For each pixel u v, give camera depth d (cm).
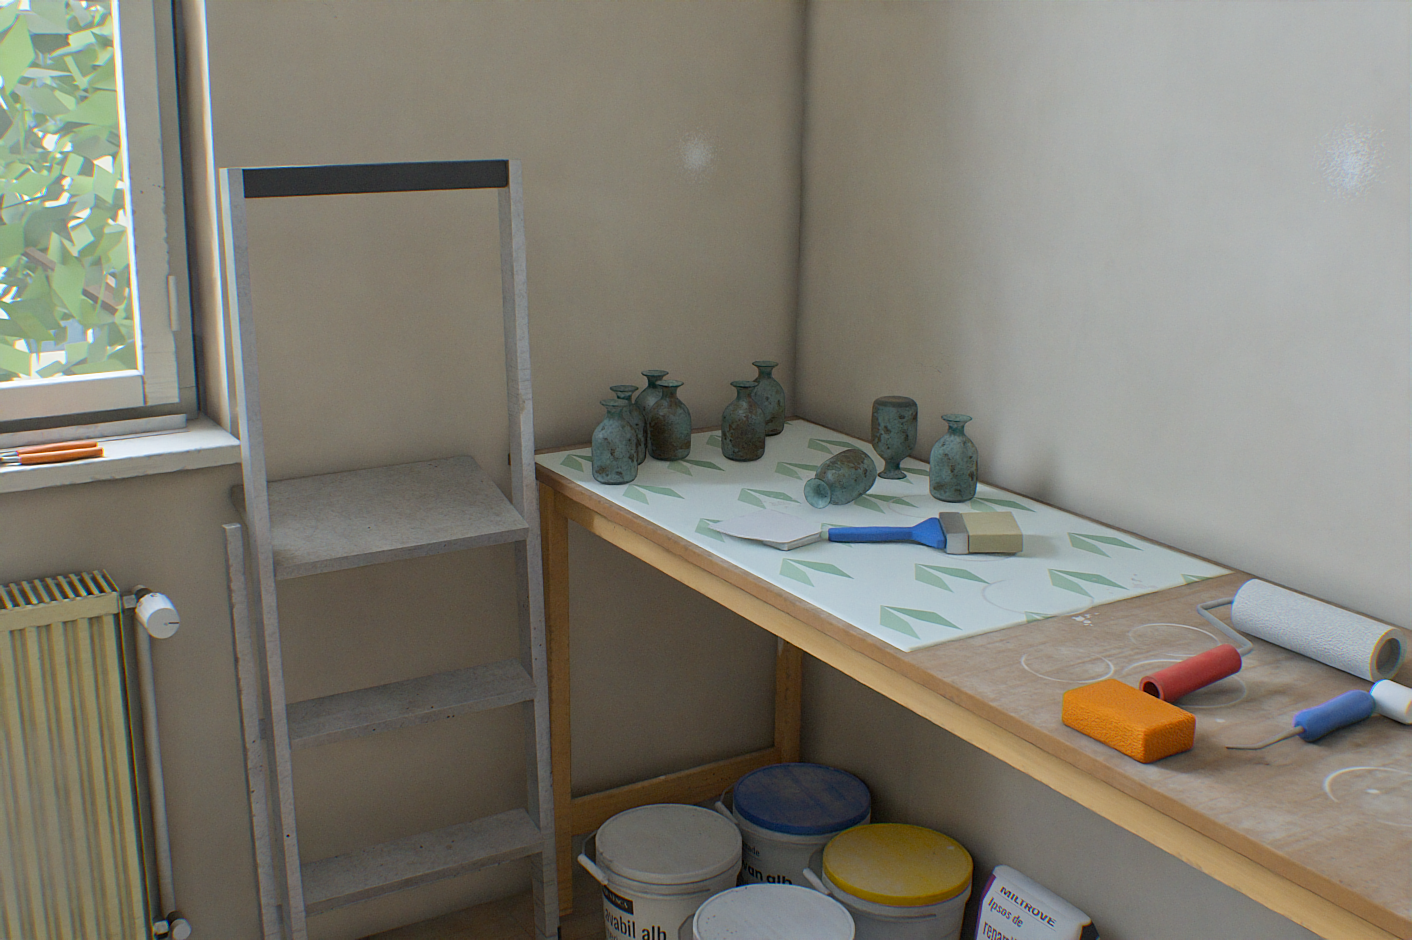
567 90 239.6
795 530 203.2
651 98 247.6
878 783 269.1
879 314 252.5
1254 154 185.7
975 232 230.3
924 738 256.4
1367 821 129.5
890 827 252.6
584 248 247.4
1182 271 197.7
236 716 234.0
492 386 244.3
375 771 248.7
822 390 268.8
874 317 253.7
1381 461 176.1
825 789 265.6
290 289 223.6
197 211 224.6
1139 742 139.7
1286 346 185.4
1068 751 144.3
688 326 261.1
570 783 256.7
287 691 237.5
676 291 258.3
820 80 258.0
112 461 208.8
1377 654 156.7
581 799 260.7
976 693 155.6
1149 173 200.2
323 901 220.7
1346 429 179.6
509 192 220.4
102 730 210.4
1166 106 196.4
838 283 260.9
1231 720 149.6
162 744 228.7
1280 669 162.3
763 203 263.4
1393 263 171.5
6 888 207.4
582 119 242.0
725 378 267.4
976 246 230.5
